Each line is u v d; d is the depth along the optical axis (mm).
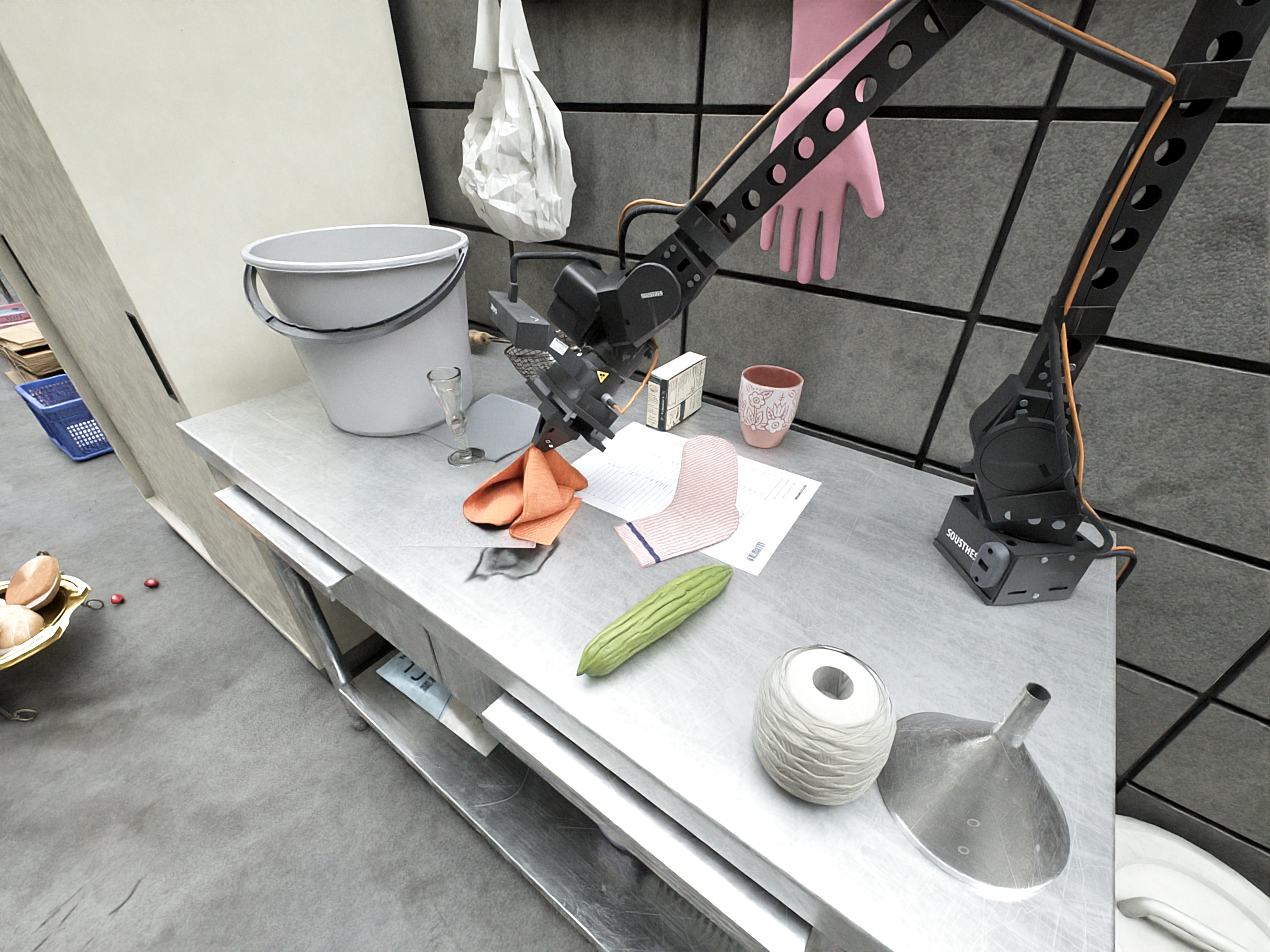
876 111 622
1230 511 587
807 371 799
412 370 738
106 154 721
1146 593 669
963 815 341
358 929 956
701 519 632
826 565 578
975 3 358
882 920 323
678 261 501
